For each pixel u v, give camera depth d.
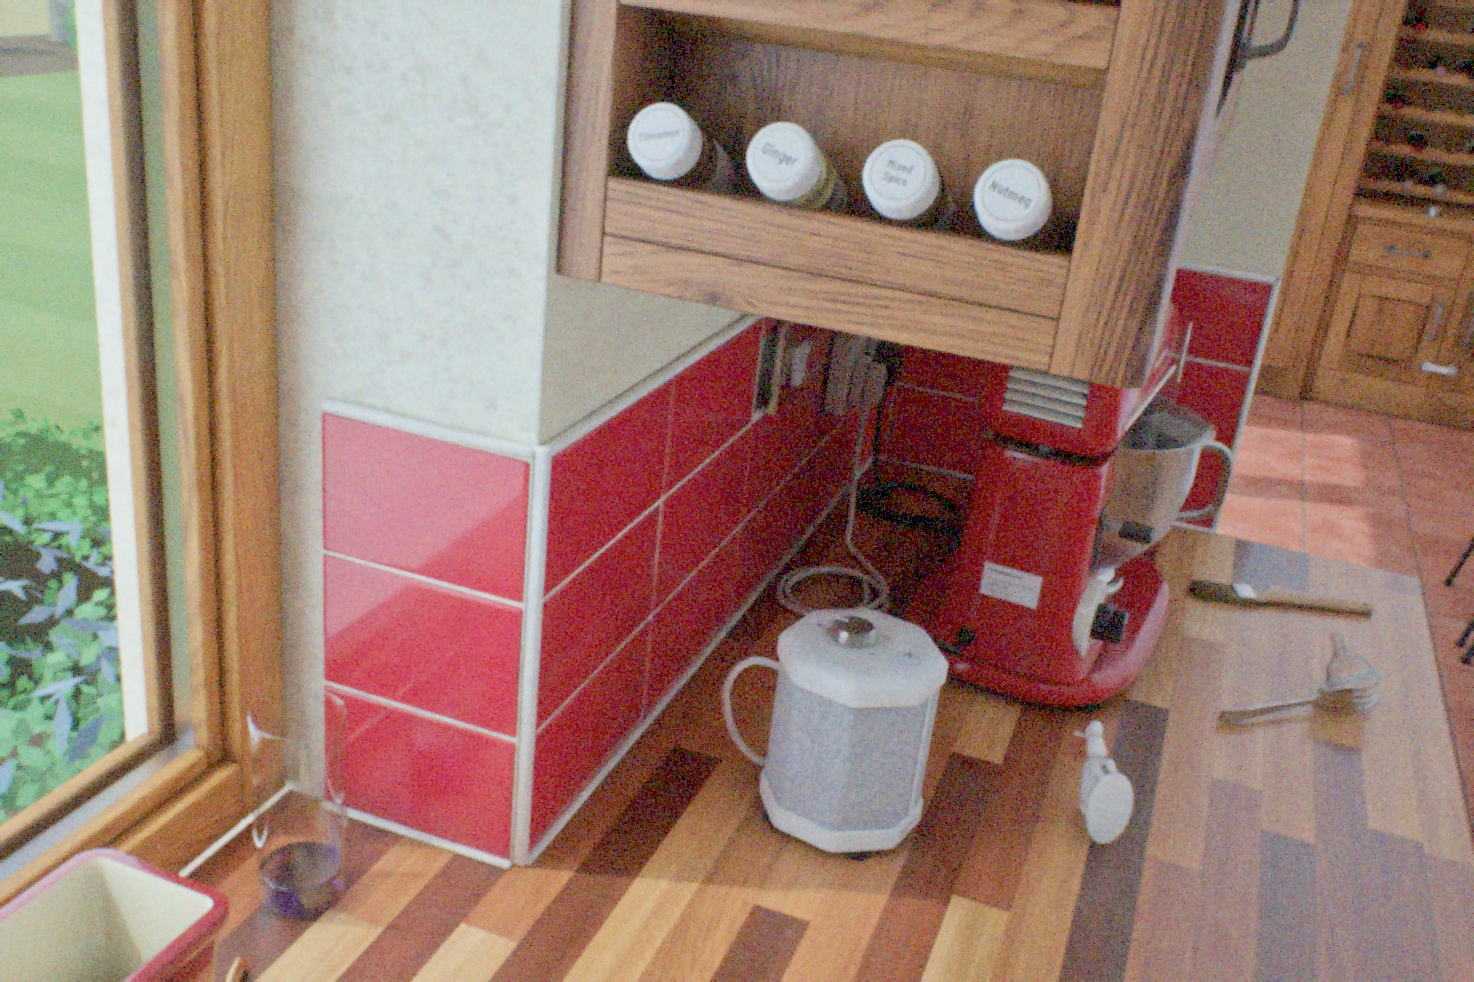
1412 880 1.105
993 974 0.956
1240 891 1.070
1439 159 5.245
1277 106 1.553
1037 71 0.795
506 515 0.910
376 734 1.010
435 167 0.853
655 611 1.165
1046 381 1.188
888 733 1.019
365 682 0.997
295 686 1.031
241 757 1.001
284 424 0.956
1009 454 1.234
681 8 0.780
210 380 0.899
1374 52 5.025
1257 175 1.583
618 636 1.091
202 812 0.970
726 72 0.872
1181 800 1.176
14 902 0.779
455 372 0.896
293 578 0.998
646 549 1.107
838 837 1.043
